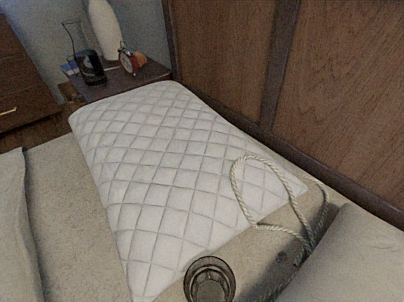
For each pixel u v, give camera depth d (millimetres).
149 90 720
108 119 605
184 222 395
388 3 342
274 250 466
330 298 305
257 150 526
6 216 547
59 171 661
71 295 423
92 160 543
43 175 652
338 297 303
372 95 419
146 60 1093
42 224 535
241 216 429
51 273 453
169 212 404
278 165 511
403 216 472
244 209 421
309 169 619
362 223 400
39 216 552
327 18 417
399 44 355
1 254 481
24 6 1608
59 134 1750
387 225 395
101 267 457
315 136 563
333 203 534
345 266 337
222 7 603
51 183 628
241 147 518
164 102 658
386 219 506
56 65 1926
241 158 477
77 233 514
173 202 415
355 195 541
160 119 599
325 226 499
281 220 514
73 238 506
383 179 478
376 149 460
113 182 468
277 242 478
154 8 985
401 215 474
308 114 549
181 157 491
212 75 784
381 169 471
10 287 432
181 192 427
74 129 664
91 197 587
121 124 585
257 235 491
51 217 548
